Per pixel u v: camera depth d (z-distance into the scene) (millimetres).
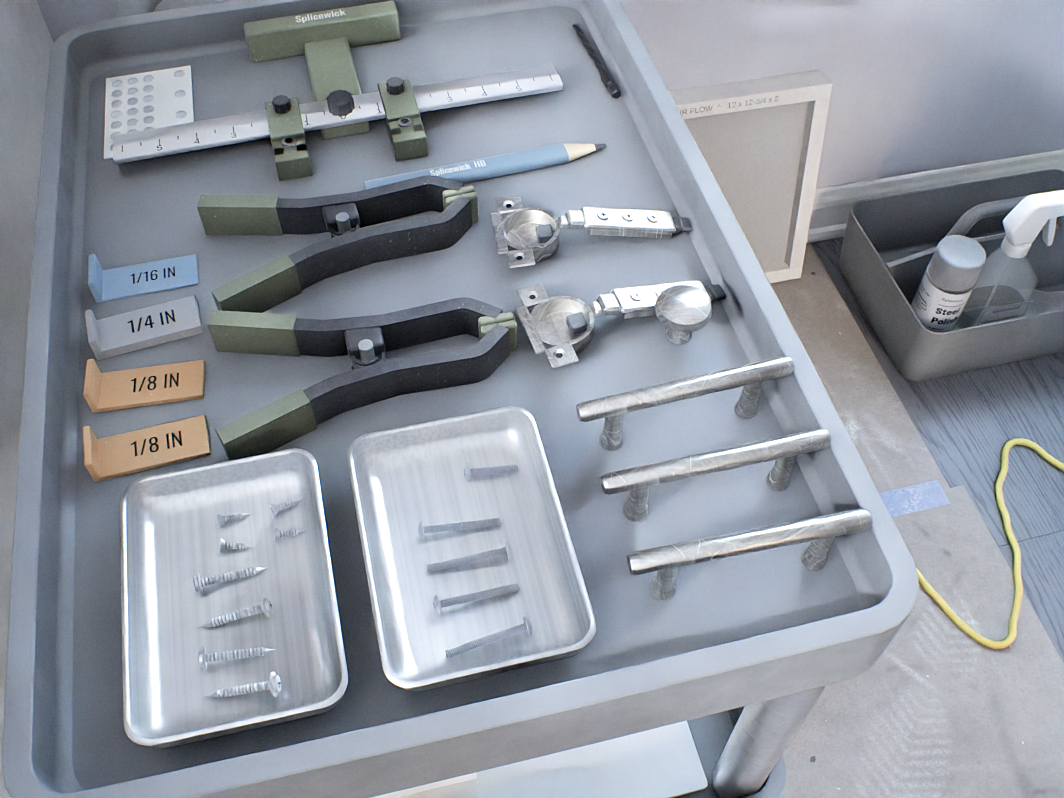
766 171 1447
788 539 462
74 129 676
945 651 1216
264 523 498
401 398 552
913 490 1352
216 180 657
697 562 459
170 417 544
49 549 477
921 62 1418
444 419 516
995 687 1188
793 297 1559
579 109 702
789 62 1363
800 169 1451
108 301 594
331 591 458
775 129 1394
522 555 489
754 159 1433
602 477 481
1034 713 1169
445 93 689
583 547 499
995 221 1623
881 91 1443
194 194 649
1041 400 1444
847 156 1532
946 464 1378
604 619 476
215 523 498
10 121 887
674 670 430
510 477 515
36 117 972
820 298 1558
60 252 591
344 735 412
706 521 508
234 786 400
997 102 1516
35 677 428
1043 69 1484
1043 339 1445
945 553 1295
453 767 443
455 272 609
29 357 529
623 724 453
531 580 481
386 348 569
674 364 567
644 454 531
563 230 630
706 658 433
